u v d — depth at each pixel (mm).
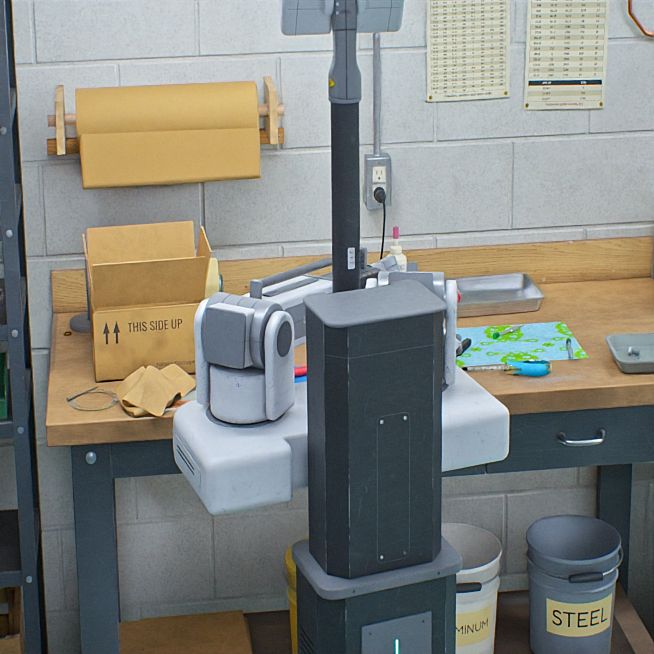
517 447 3955
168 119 4134
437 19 4336
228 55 4295
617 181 4512
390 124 4391
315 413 3004
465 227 4486
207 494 3025
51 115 4152
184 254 4126
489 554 4372
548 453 3969
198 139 4159
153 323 3938
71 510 4531
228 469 3015
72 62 4248
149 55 4265
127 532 4568
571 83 4424
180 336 3957
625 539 4693
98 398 3864
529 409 3881
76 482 3831
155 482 4544
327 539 3016
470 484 4668
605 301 4400
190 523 4586
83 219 4344
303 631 3110
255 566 4642
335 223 3071
